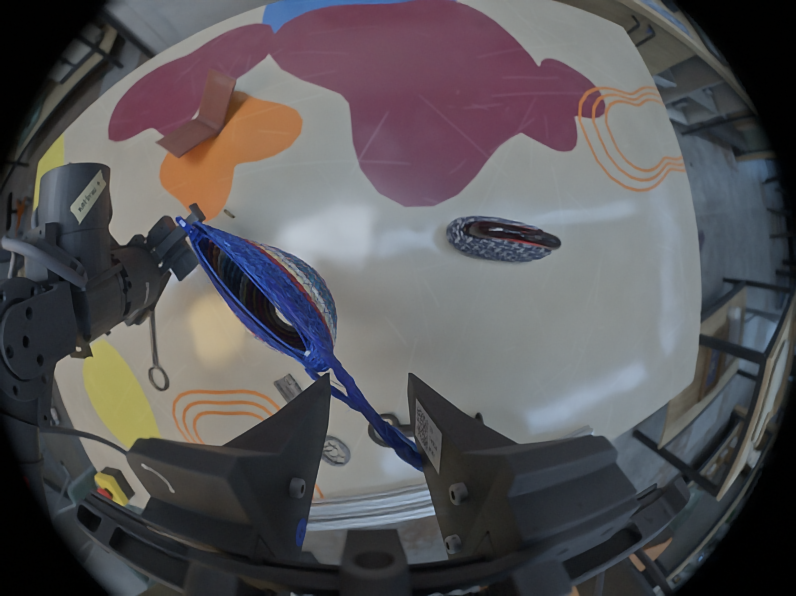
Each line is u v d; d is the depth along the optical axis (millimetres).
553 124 335
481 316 359
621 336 381
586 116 335
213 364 345
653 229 365
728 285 1237
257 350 346
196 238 142
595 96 332
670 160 353
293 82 307
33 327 59
